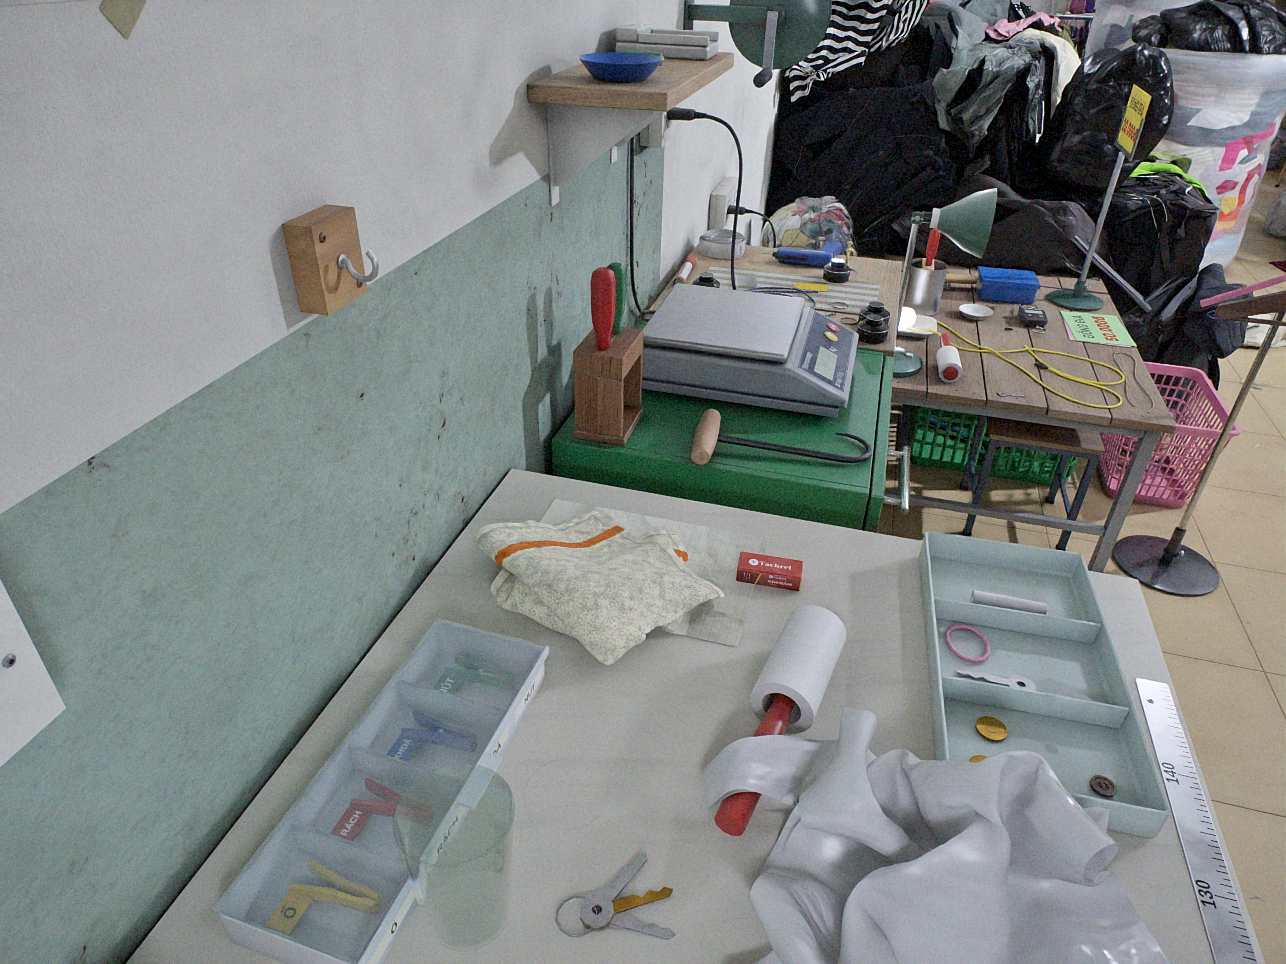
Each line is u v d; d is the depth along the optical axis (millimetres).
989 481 2461
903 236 2724
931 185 2664
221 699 563
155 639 497
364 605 724
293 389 582
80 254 408
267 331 546
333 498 651
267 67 507
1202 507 2368
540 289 994
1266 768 1621
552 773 632
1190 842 591
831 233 2382
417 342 736
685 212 1674
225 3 468
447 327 785
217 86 472
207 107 468
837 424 1133
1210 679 1814
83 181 403
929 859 503
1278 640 1920
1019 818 532
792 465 1043
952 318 2329
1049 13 4771
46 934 456
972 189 2648
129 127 422
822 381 1125
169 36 436
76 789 459
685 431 1109
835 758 554
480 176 798
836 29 2590
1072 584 824
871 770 597
